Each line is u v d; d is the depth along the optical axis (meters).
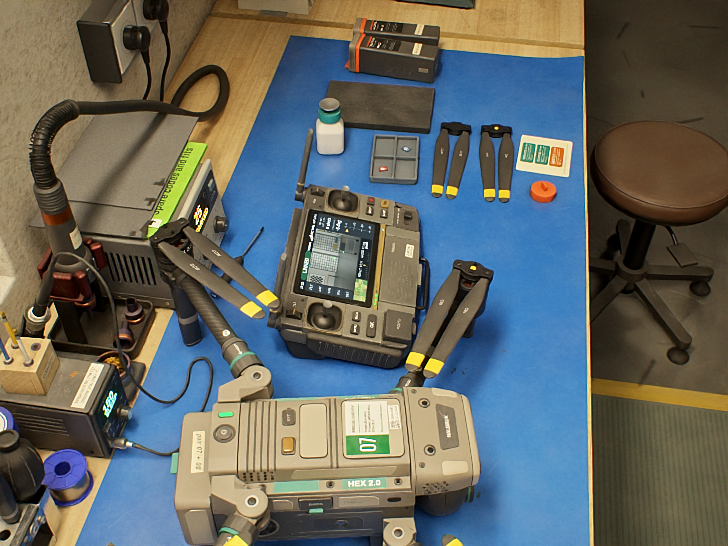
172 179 1.269
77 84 1.313
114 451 1.110
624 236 2.373
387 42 1.677
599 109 2.922
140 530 1.035
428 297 1.295
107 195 1.235
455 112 1.618
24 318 1.112
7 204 1.155
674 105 2.939
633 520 1.875
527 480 1.082
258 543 1.024
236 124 1.594
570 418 1.146
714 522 1.873
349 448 0.904
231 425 0.922
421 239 1.382
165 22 1.420
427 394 0.956
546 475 1.087
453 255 1.357
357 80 1.690
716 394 2.110
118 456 1.105
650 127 2.071
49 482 1.036
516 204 1.440
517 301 1.290
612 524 1.869
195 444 0.951
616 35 3.247
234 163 1.516
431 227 1.401
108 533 1.032
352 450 0.902
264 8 1.871
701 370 2.161
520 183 1.477
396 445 0.907
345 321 1.186
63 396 1.044
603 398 2.098
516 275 1.327
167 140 1.324
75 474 1.043
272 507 0.912
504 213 1.425
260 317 0.988
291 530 0.949
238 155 1.531
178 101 1.620
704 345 2.217
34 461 0.949
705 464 1.972
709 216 1.918
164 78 1.513
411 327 1.189
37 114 1.205
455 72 1.710
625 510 1.892
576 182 1.479
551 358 1.216
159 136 1.330
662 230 2.512
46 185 1.038
